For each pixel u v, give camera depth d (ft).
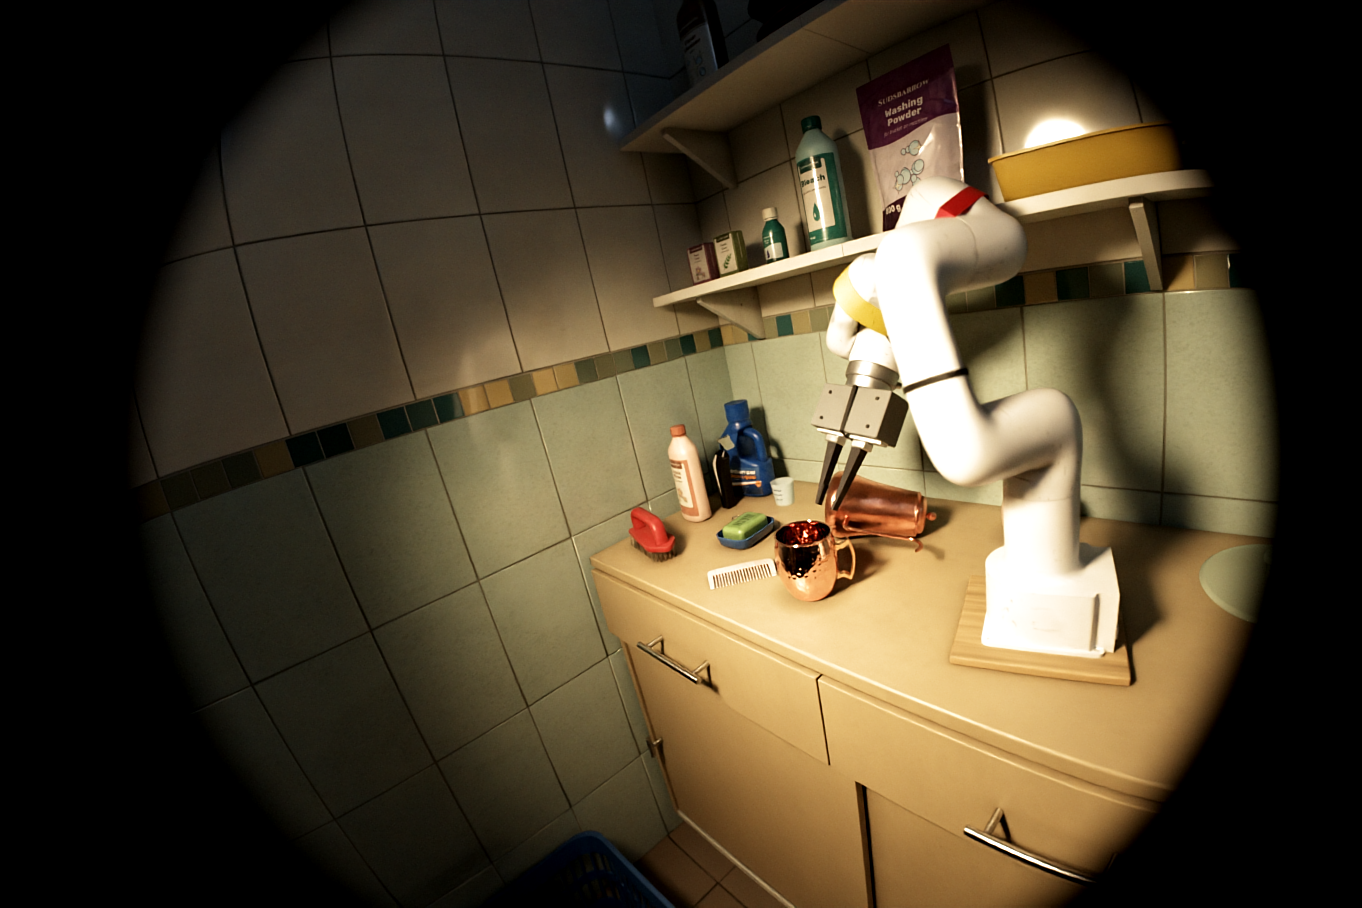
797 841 2.827
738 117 3.288
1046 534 1.684
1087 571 1.729
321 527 2.538
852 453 2.442
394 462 2.765
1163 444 2.243
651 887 3.093
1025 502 1.701
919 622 2.138
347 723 2.637
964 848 1.932
